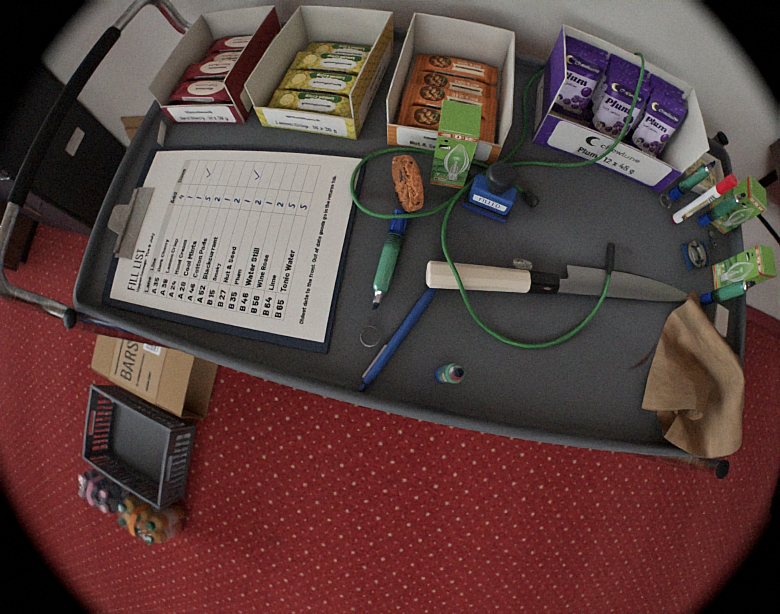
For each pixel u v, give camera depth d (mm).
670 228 425
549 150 442
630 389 389
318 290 406
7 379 1223
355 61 430
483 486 1174
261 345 401
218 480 1176
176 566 1100
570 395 390
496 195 381
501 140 397
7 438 1164
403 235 411
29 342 1260
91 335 1268
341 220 420
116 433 1186
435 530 1148
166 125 458
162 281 410
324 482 1180
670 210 430
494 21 488
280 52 409
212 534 1136
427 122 410
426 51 458
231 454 1194
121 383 1051
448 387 393
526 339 401
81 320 396
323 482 1180
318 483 1180
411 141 426
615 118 392
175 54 393
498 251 418
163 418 1114
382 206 428
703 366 384
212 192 429
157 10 500
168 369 1061
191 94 408
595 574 1089
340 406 1226
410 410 368
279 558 1125
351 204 423
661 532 1107
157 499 1029
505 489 1170
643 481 1156
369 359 399
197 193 429
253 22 427
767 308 1087
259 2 511
